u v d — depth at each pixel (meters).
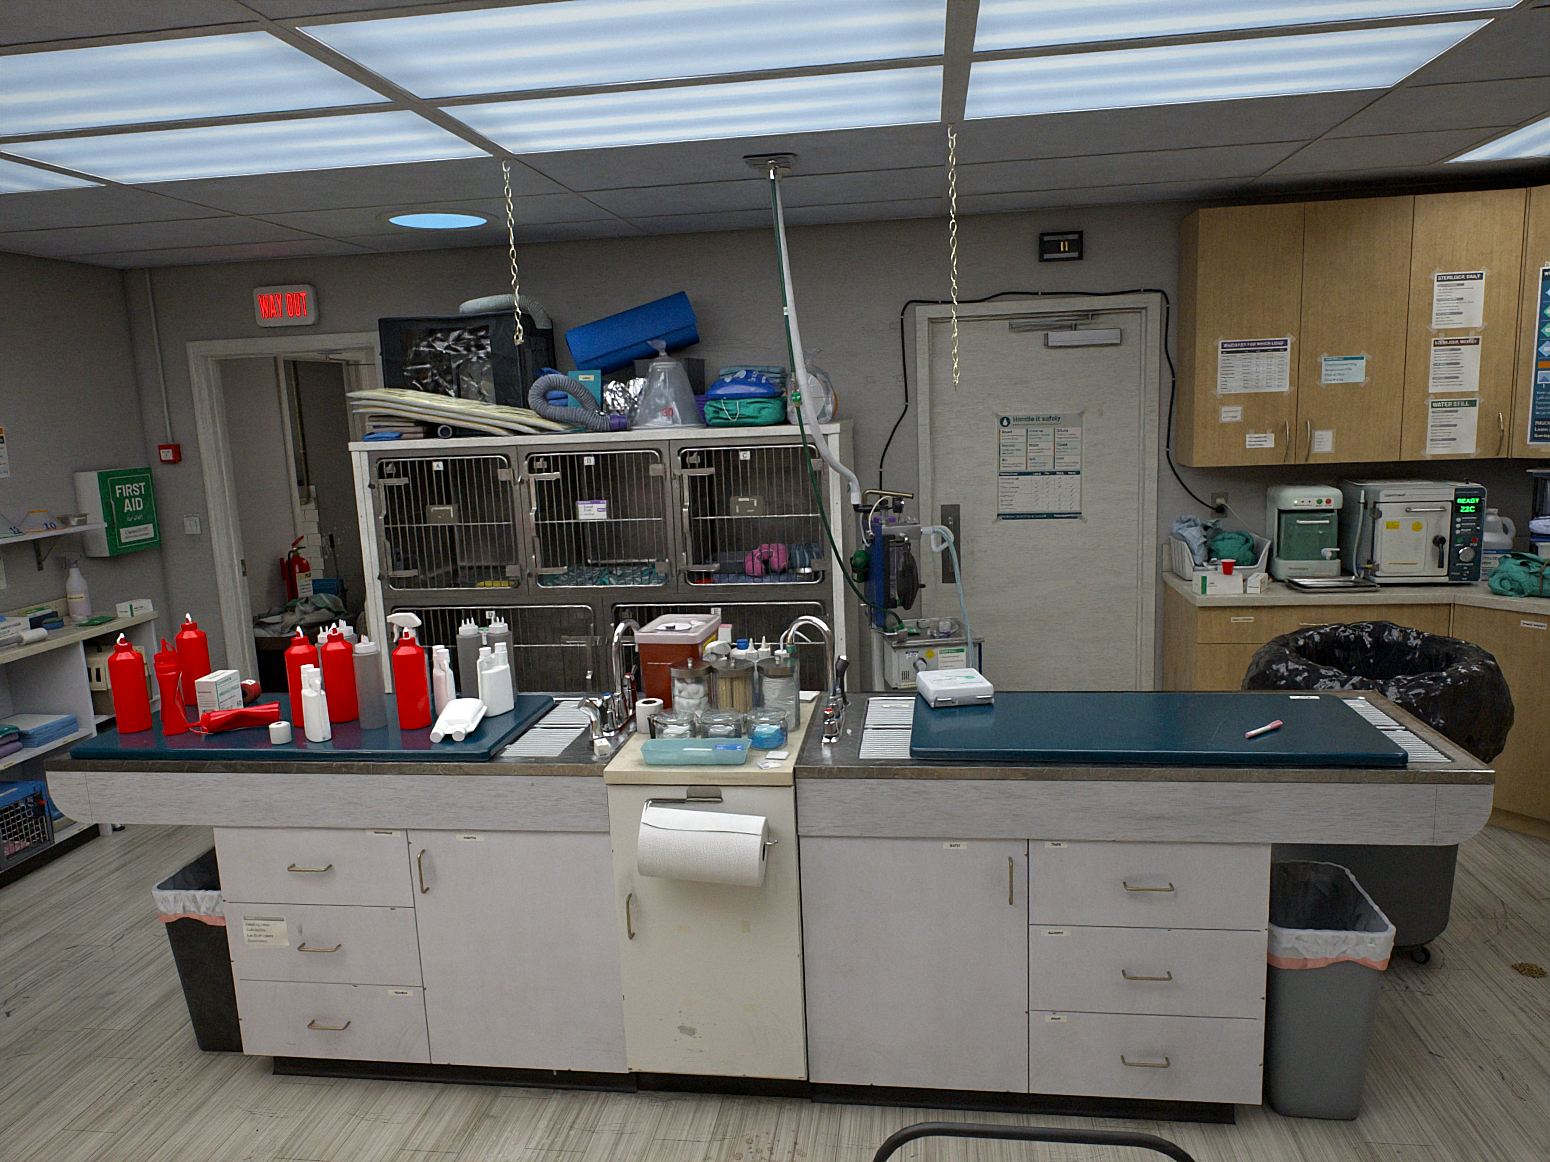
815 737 2.683
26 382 4.698
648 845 2.377
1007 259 4.699
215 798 2.703
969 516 4.988
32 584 4.710
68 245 4.561
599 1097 2.736
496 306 4.562
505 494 5.089
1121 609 4.967
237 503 6.118
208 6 1.995
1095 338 4.730
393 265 5.079
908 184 3.987
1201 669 4.288
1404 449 4.305
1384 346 4.249
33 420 4.731
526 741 2.760
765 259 4.840
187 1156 2.580
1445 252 4.162
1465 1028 2.872
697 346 4.949
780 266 3.489
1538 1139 2.449
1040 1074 2.540
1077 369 4.811
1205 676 4.290
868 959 2.549
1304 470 4.681
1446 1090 2.628
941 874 2.488
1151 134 3.342
